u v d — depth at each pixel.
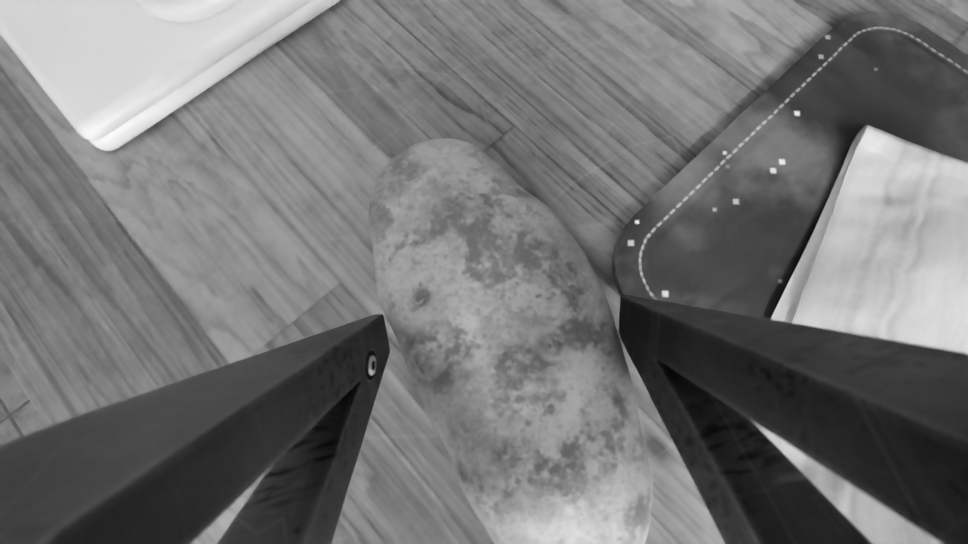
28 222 0.132
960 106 0.142
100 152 0.139
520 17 0.155
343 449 0.081
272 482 0.075
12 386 1.001
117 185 0.136
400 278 0.098
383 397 0.118
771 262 0.127
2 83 0.146
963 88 0.144
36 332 0.122
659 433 0.116
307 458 0.078
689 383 0.084
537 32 0.153
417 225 0.097
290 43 0.151
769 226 0.130
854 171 0.132
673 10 0.156
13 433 0.972
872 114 0.141
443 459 0.114
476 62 0.149
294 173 0.137
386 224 0.102
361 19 0.154
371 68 0.148
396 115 0.143
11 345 0.121
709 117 0.144
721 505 0.072
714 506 0.074
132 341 0.122
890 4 0.158
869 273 0.117
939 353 0.052
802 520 0.065
